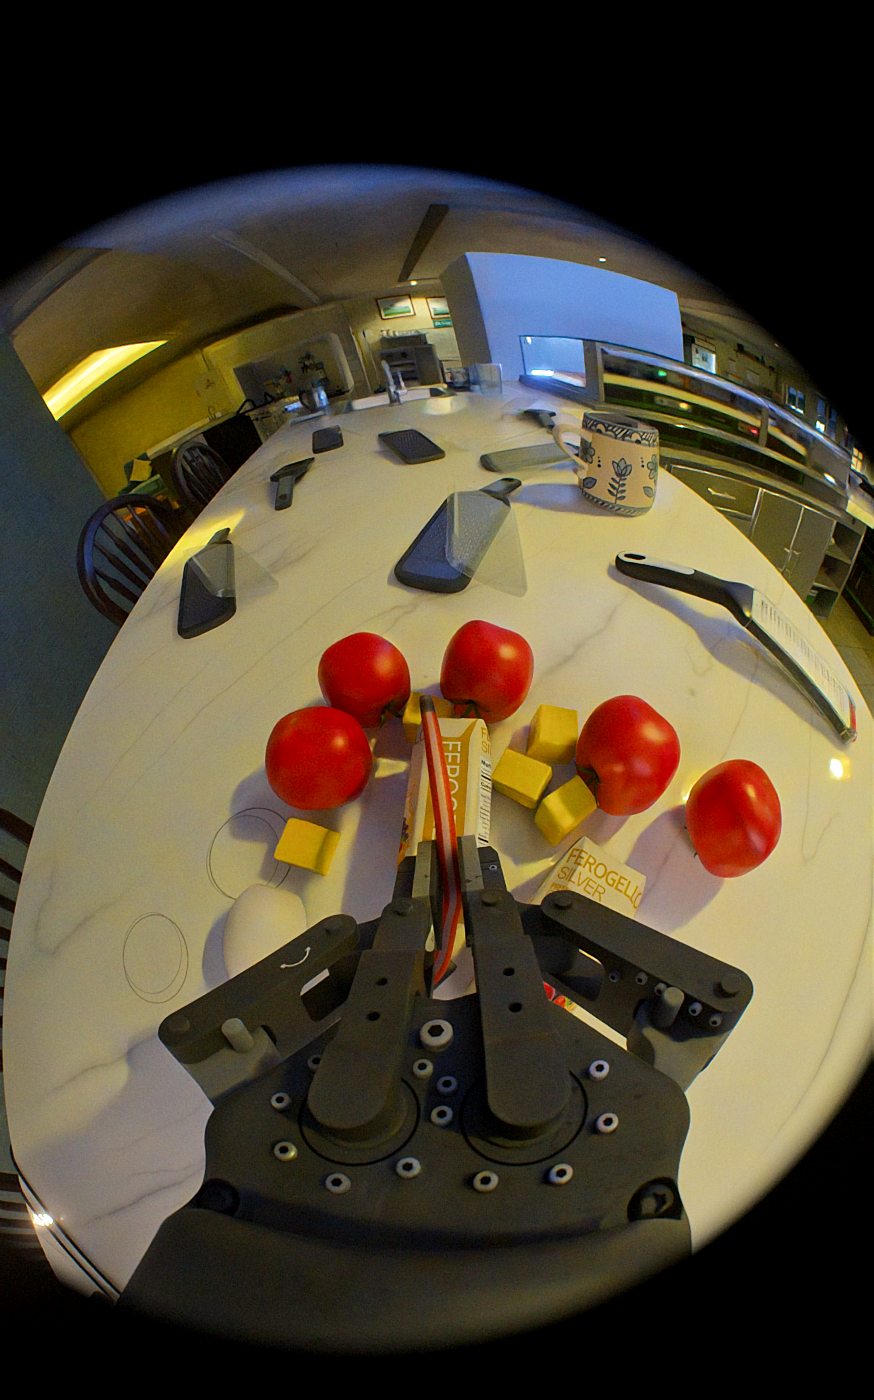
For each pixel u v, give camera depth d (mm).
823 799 128
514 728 234
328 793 203
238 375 2823
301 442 815
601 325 642
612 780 156
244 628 368
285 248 760
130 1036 191
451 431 600
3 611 1032
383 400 1151
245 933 169
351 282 1876
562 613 271
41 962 236
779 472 448
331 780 199
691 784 179
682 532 292
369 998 64
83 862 276
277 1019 77
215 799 269
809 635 181
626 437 239
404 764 243
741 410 361
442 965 118
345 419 895
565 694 235
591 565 293
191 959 212
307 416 1101
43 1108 159
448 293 932
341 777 200
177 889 240
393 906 100
